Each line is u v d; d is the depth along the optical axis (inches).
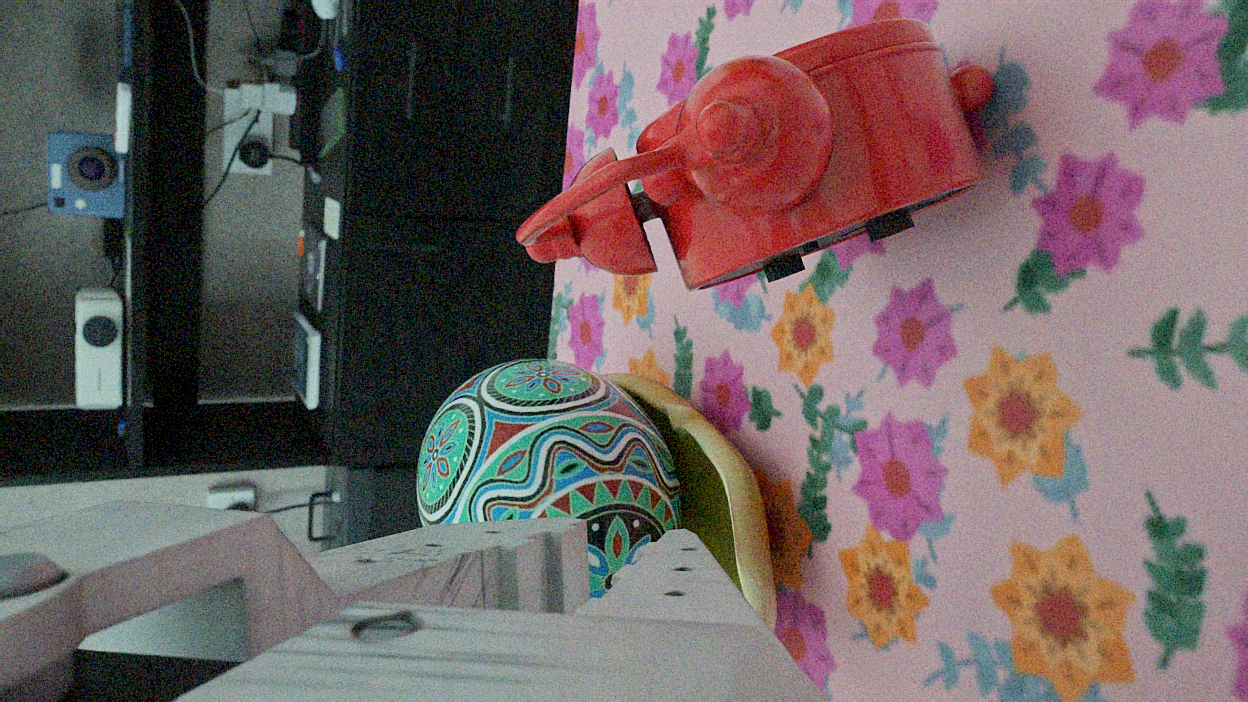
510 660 2.18
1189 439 4.08
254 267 78.60
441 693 2.02
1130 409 4.30
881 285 5.59
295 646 2.32
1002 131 4.87
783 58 4.02
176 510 3.15
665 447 6.51
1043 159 4.67
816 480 6.08
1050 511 4.65
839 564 5.91
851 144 4.15
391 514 79.13
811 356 6.11
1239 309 3.91
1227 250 3.95
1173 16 4.13
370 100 64.67
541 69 69.74
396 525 79.56
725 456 6.12
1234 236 3.92
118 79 66.75
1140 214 4.26
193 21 71.36
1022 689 4.79
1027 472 4.76
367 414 69.40
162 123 71.89
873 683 5.67
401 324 69.10
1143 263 4.25
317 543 86.29
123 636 3.22
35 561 2.41
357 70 63.86
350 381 68.29
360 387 68.72
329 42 69.24
